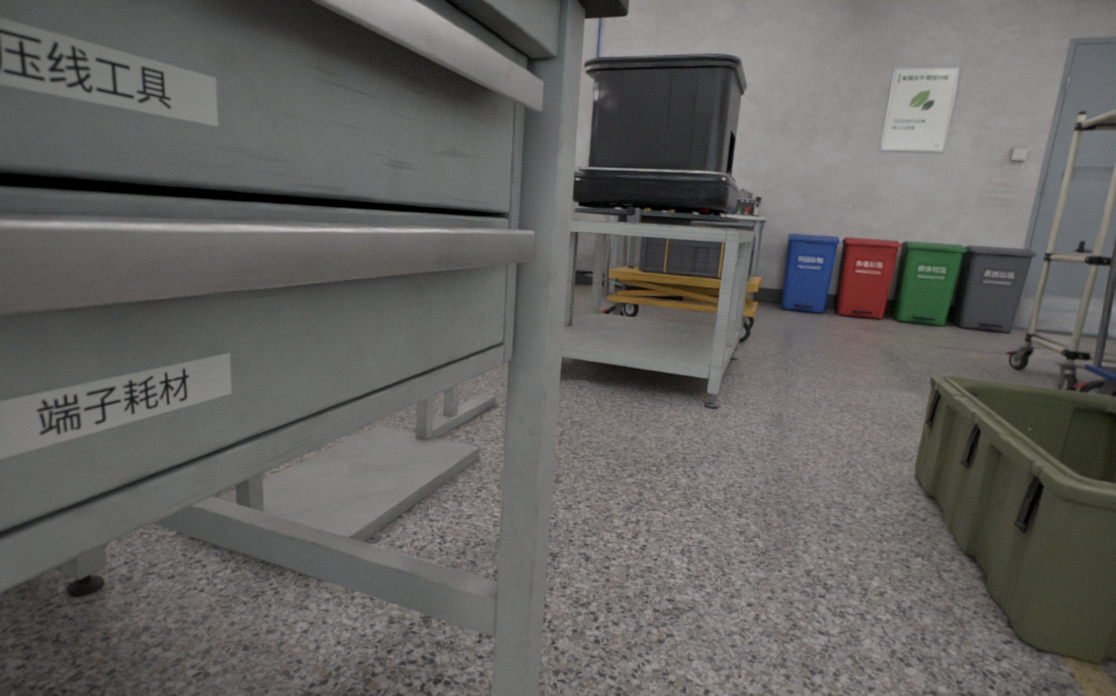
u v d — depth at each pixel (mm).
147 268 182
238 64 239
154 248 183
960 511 1222
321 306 301
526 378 546
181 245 191
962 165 4572
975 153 4530
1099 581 854
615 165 2197
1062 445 1430
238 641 808
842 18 4686
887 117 4686
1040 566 890
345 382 326
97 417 206
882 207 4810
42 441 191
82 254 164
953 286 4375
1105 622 861
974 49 4423
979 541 1143
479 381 2154
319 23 275
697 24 5065
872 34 4633
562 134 497
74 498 203
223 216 242
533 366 542
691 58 2023
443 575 643
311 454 1428
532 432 554
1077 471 1436
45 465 193
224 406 255
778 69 4906
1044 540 886
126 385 214
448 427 1634
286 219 273
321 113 284
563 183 514
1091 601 862
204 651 786
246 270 216
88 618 833
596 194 2207
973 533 1150
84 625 819
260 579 944
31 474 190
